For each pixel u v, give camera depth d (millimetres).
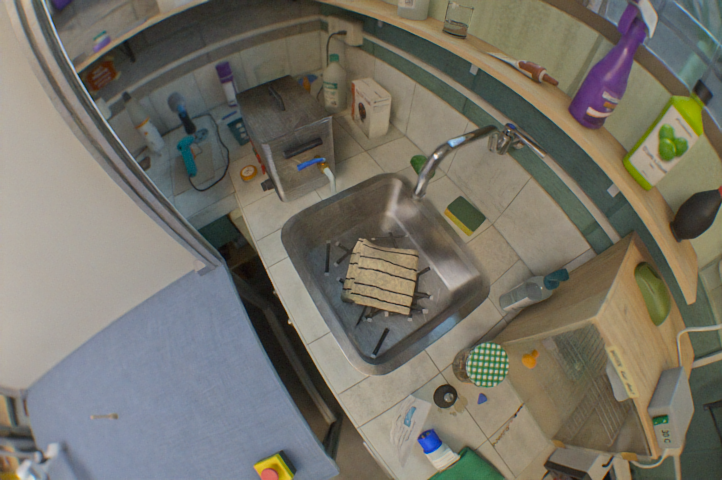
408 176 700
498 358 387
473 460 349
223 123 821
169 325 582
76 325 441
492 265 577
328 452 516
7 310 190
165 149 766
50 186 217
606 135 253
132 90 586
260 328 1258
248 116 493
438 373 462
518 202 519
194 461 407
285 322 1281
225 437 457
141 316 583
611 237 329
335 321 508
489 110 467
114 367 491
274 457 409
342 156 731
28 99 101
